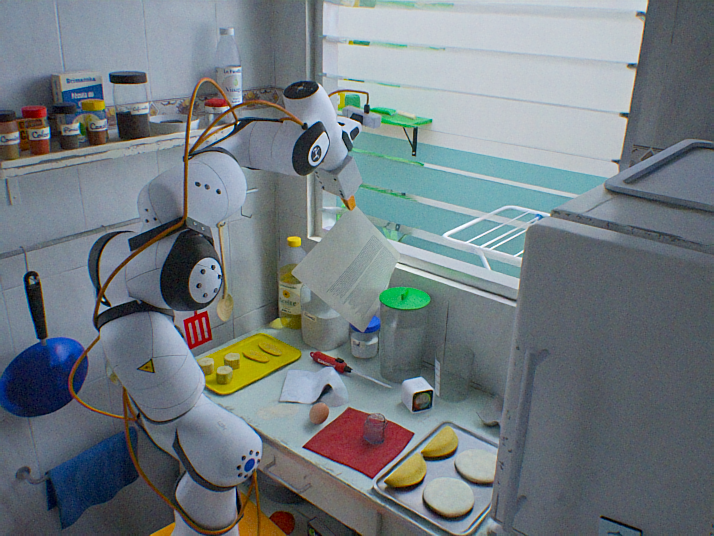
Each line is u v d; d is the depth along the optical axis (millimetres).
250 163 1285
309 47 1710
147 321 966
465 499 1274
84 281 1534
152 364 977
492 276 1609
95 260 999
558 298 690
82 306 1548
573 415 719
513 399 763
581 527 754
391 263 1663
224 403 1565
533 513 793
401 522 1251
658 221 703
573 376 705
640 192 778
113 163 1512
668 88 1193
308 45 1706
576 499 748
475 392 1640
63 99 1332
